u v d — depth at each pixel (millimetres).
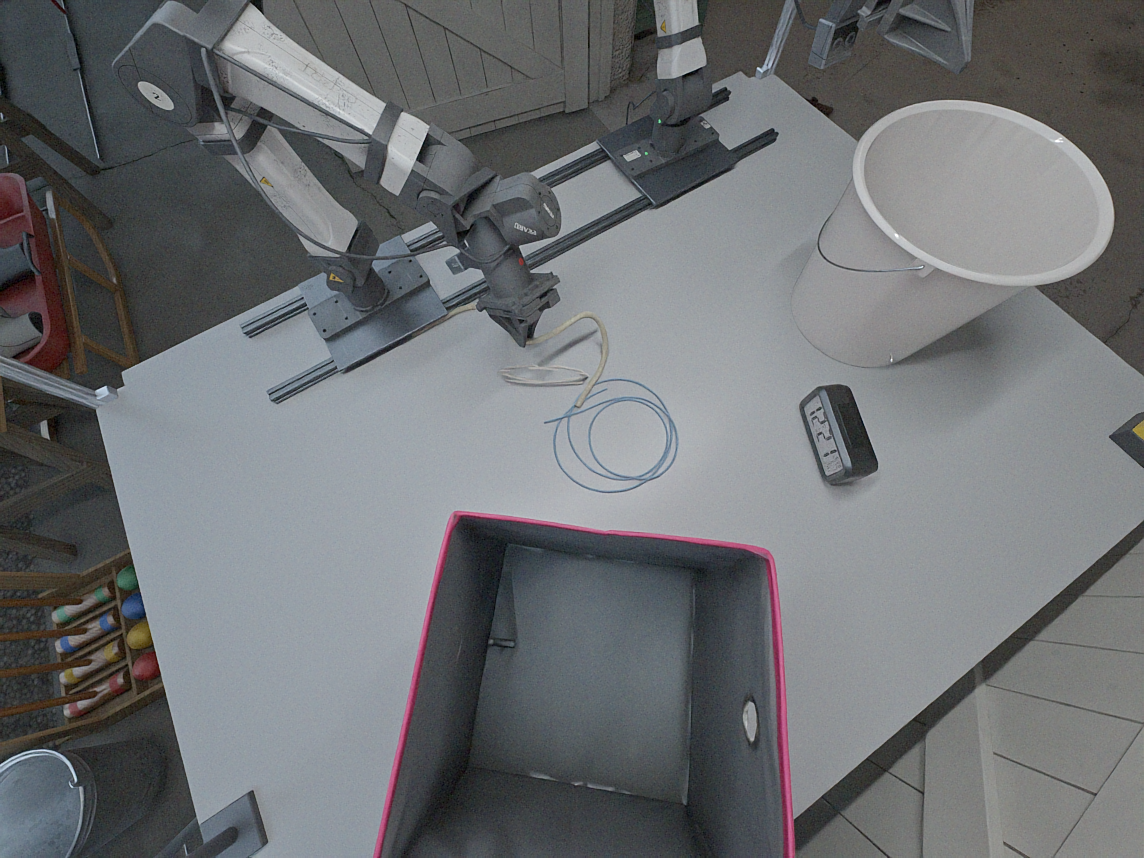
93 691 1250
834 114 2110
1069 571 614
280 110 430
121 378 1731
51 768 1158
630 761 544
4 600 1163
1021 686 731
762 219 845
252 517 677
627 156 864
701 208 859
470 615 484
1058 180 555
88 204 1919
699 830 464
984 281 479
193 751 572
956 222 674
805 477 671
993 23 2307
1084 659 689
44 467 1612
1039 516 640
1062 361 724
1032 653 768
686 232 840
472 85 1909
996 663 807
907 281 538
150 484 700
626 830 441
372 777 557
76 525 1533
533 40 1839
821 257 652
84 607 1344
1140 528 817
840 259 605
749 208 855
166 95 412
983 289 507
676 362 745
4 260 1534
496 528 459
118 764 1149
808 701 570
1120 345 1645
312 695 591
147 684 1304
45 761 1131
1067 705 654
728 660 448
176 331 1799
